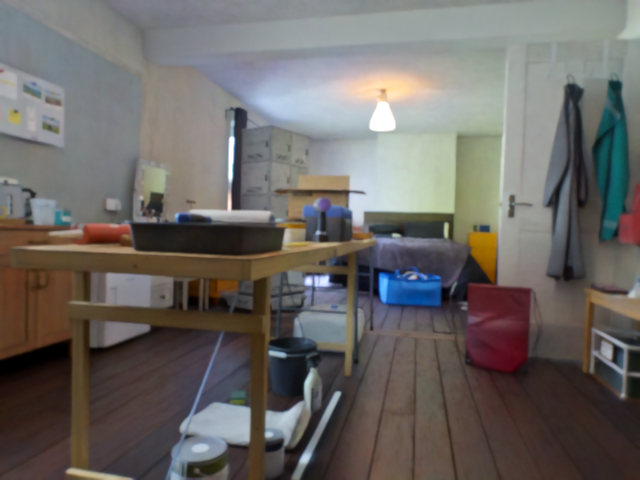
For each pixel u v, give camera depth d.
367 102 5.779
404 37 3.368
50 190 2.928
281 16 3.507
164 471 1.447
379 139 7.631
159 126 4.119
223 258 0.864
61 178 3.015
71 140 3.089
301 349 2.093
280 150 4.060
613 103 2.636
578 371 2.659
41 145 2.846
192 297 4.605
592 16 3.090
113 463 1.485
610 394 2.282
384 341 3.246
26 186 2.748
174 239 0.941
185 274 0.882
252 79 5.016
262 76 4.907
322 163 8.233
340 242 2.176
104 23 3.366
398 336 3.416
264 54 3.695
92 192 3.305
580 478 1.479
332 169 8.195
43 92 2.837
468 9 3.265
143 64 3.851
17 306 2.229
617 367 2.284
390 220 7.547
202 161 4.955
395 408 2.020
